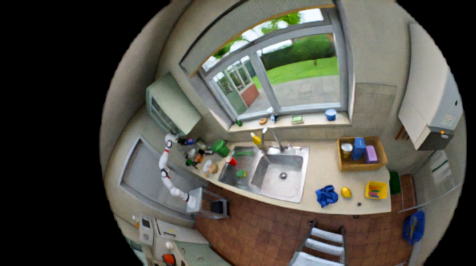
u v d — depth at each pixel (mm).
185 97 807
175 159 1479
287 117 964
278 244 1106
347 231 953
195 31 265
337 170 714
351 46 312
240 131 1133
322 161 801
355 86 473
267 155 1051
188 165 1408
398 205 801
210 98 927
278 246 1085
